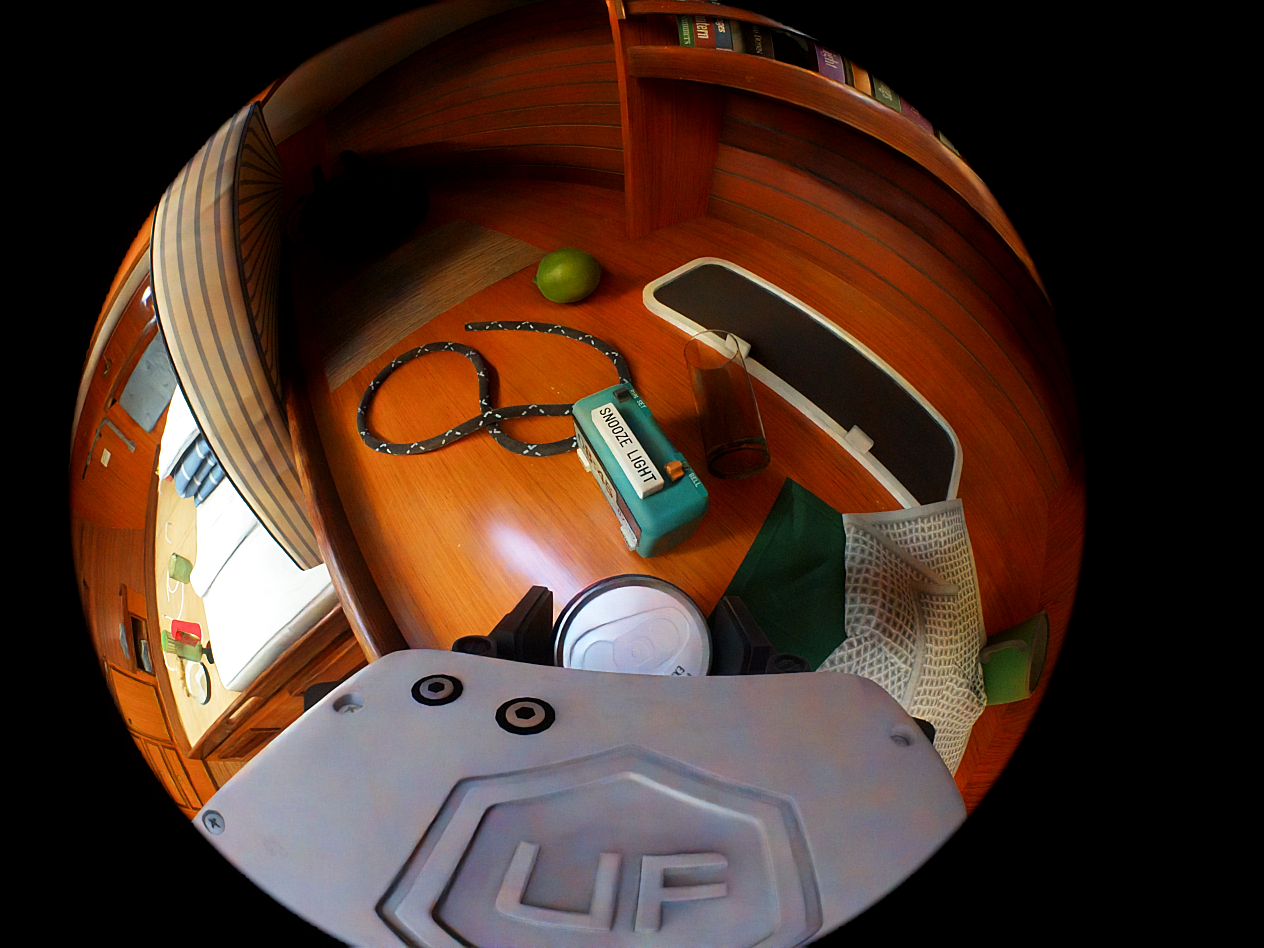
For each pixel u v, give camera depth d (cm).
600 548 24.6
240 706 48.6
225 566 57.4
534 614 10.6
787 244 40.3
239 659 48.4
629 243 41.9
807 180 29.6
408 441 30.3
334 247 43.8
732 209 42.3
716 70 13.3
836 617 20.2
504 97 44.1
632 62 17.1
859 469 24.8
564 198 52.7
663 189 37.5
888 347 30.9
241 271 17.2
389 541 26.3
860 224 28.7
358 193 38.8
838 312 33.7
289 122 38.3
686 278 36.6
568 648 11.1
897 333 32.0
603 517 25.5
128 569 86.4
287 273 57.3
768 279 36.8
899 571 19.9
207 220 10.0
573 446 27.4
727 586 22.5
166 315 12.2
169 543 79.2
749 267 38.1
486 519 26.3
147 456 100.2
